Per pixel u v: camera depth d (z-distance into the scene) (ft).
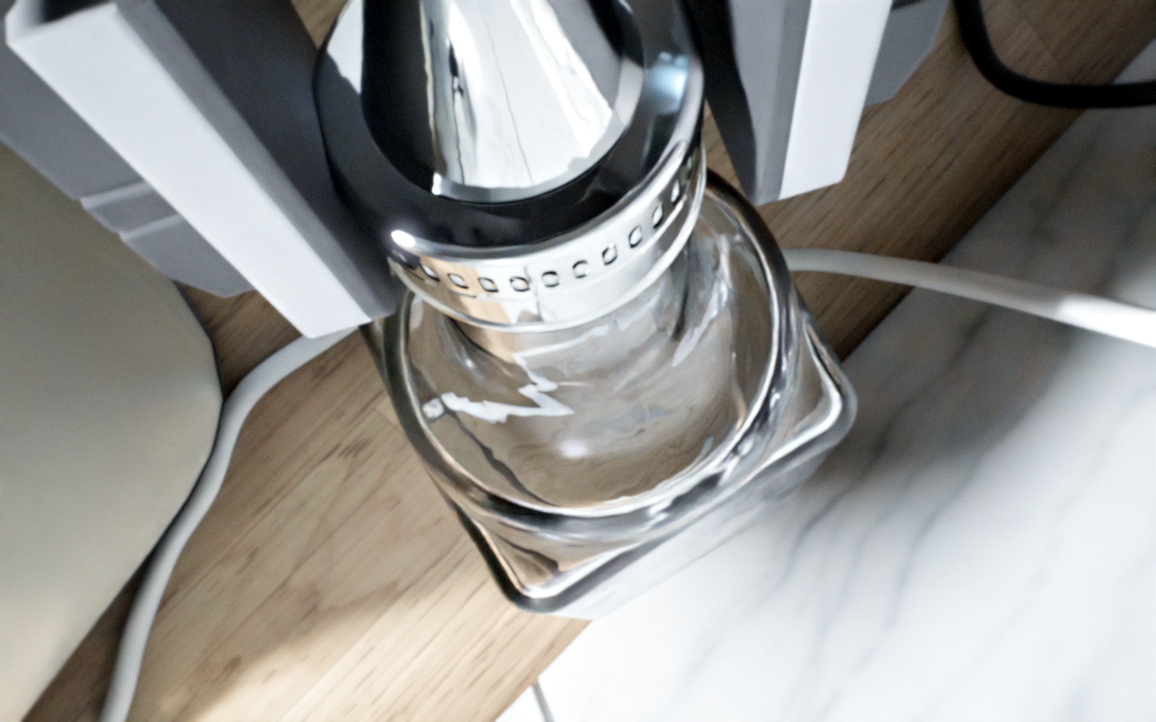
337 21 0.225
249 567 0.798
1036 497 0.573
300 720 0.827
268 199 0.179
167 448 0.539
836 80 0.194
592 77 0.192
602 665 0.795
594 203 0.204
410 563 0.829
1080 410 0.602
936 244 0.905
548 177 0.202
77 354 0.446
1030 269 0.769
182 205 0.174
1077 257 0.733
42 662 0.390
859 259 0.770
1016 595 0.528
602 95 0.197
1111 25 0.915
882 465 0.715
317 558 0.810
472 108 0.185
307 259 0.202
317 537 0.807
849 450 0.764
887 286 0.899
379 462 0.810
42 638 0.369
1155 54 0.889
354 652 0.829
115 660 0.772
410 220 0.207
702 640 0.716
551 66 0.183
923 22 0.205
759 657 0.652
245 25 0.178
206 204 0.176
